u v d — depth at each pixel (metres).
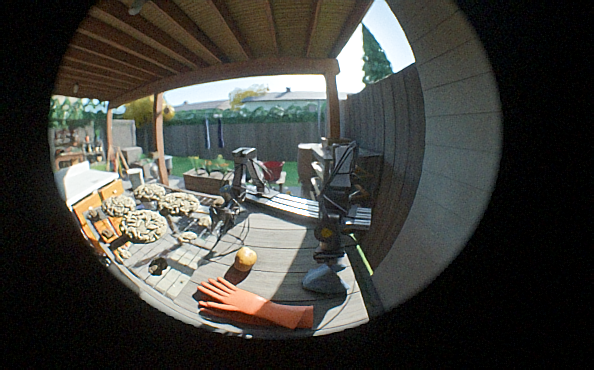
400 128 0.709
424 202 0.384
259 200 0.834
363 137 1.265
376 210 0.863
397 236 0.496
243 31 1.317
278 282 0.249
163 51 1.352
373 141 1.072
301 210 0.706
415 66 0.481
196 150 5.792
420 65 0.427
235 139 5.602
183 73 1.893
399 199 0.630
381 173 0.912
